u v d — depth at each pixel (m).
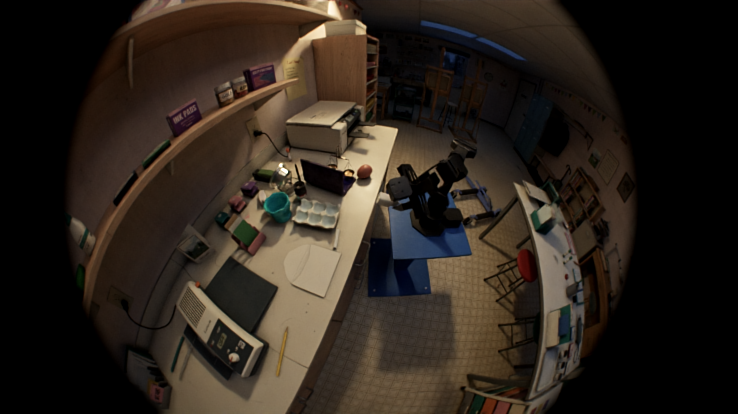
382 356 0.853
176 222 0.414
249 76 0.445
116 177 0.138
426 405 0.485
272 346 0.313
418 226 0.787
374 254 1.424
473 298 1.061
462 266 1.284
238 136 0.640
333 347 0.914
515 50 1.090
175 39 0.143
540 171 2.162
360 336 0.973
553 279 0.397
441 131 3.052
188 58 0.245
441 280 1.225
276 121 0.854
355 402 0.585
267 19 0.387
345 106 0.963
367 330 1.003
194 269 0.437
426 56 3.562
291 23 0.549
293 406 0.253
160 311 0.266
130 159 0.184
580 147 0.807
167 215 0.370
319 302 0.414
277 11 0.329
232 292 0.388
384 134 1.051
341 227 0.585
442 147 2.684
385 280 1.261
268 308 0.391
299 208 0.597
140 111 0.169
